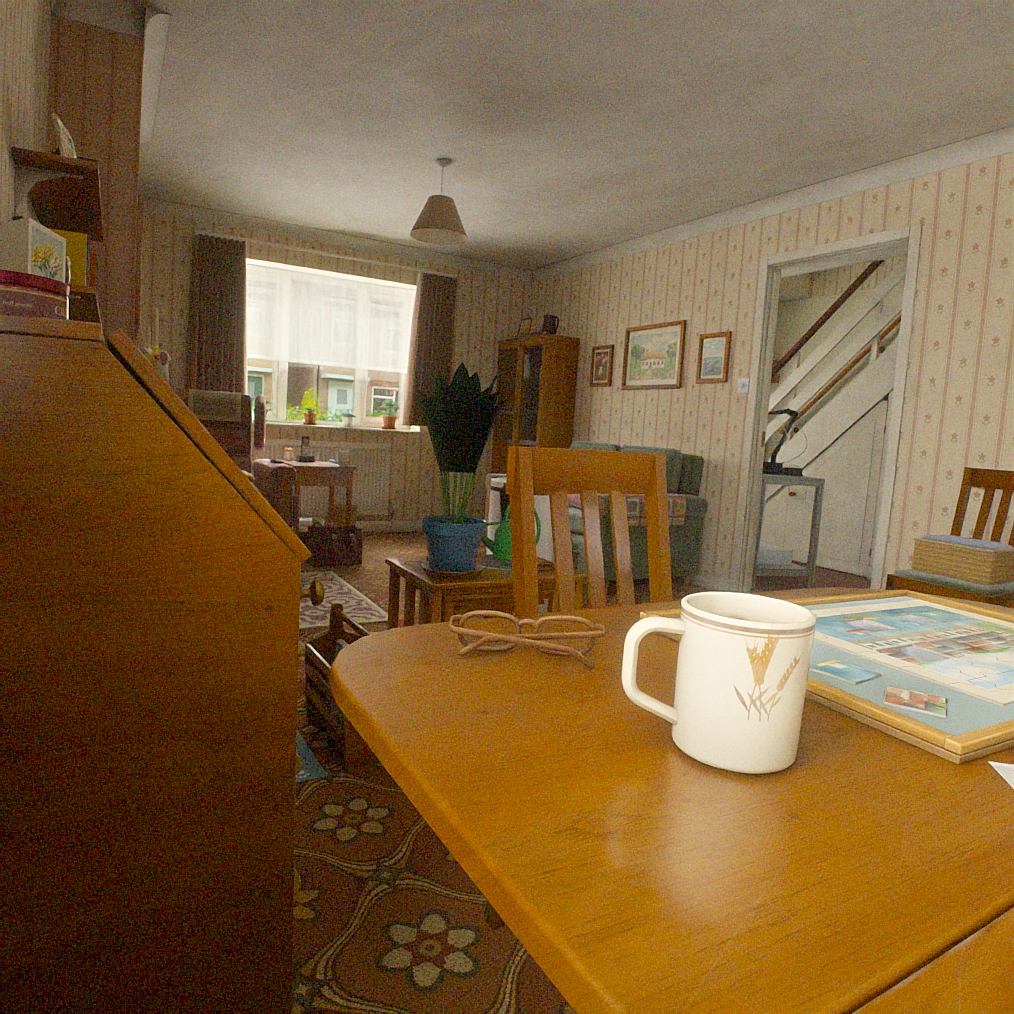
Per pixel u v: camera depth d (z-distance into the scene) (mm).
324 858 1458
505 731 451
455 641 636
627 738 451
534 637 581
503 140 3421
